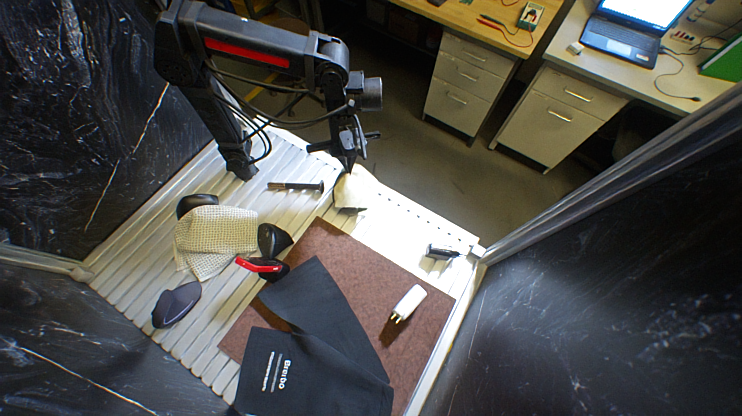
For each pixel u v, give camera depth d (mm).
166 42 390
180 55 409
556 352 290
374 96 513
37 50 447
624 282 255
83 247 666
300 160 809
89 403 367
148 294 651
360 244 707
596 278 294
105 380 421
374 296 657
